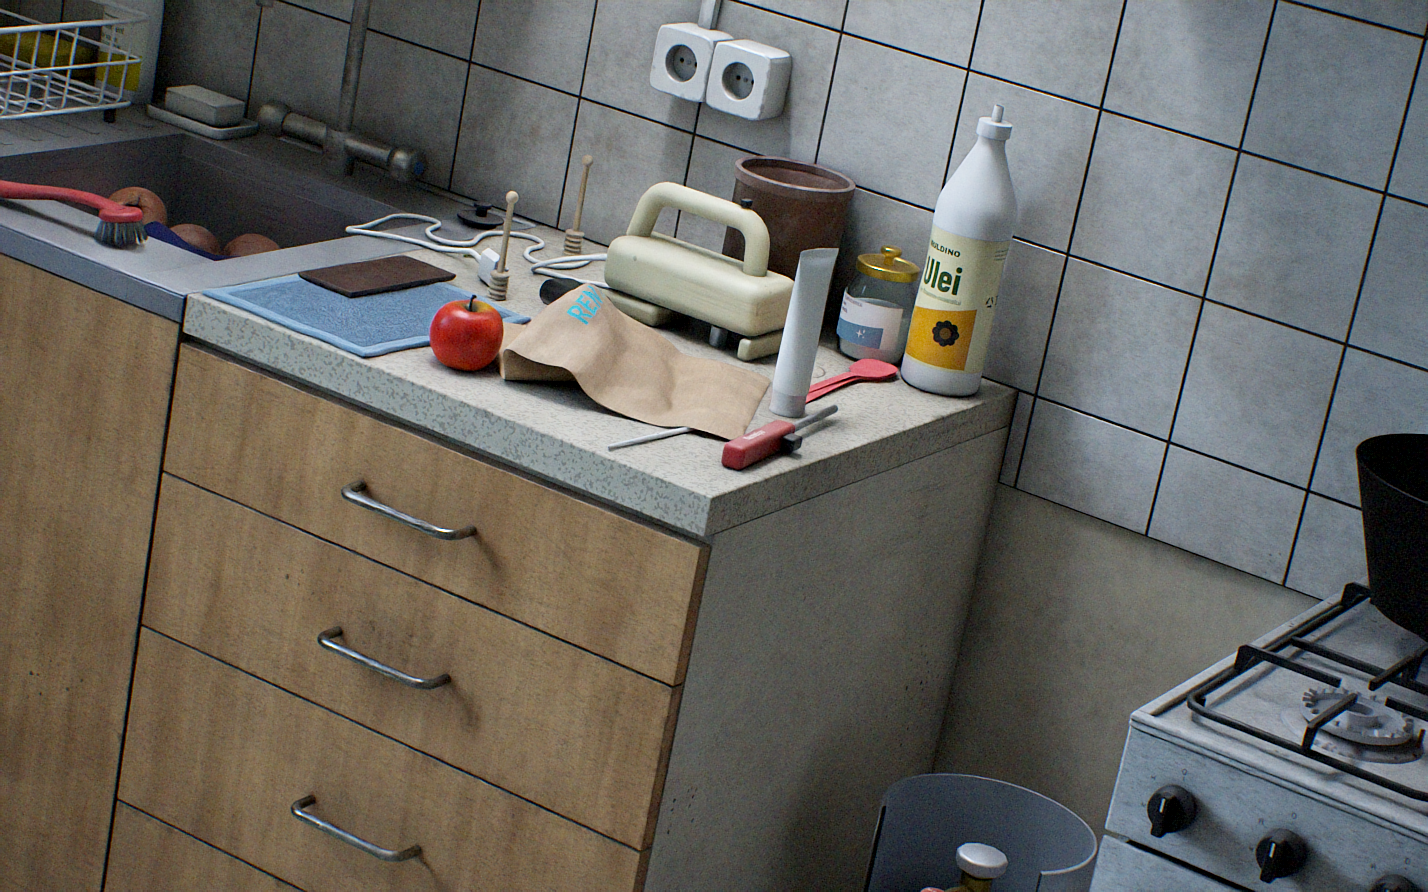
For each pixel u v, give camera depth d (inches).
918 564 121.42
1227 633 121.41
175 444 117.27
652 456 107.82
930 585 123.09
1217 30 117.23
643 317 123.01
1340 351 116.77
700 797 111.50
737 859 115.86
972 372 121.48
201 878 120.30
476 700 111.67
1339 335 116.69
